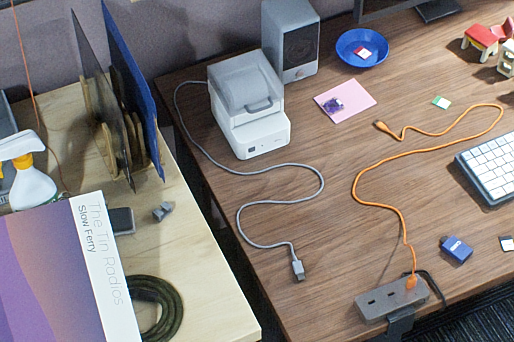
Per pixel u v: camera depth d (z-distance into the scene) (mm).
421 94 2103
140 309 1737
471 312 2643
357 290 1825
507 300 2663
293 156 2009
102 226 1670
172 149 2359
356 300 1790
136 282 1758
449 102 2086
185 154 2235
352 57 2161
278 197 1950
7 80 1992
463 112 2072
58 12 1921
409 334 2607
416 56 2167
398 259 1864
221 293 1755
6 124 1981
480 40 2129
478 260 1861
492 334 2604
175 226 1839
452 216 1919
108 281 1661
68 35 1973
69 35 1974
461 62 2155
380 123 2049
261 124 1989
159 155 1903
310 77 2134
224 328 1714
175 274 1778
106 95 1769
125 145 1842
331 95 2099
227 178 1978
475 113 2071
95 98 1913
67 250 1657
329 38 2201
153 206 1866
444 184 1964
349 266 1856
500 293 2676
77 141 1959
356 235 1896
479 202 1938
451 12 2230
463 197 1945
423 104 2086
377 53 2168
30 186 1746
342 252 1874
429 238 1890
